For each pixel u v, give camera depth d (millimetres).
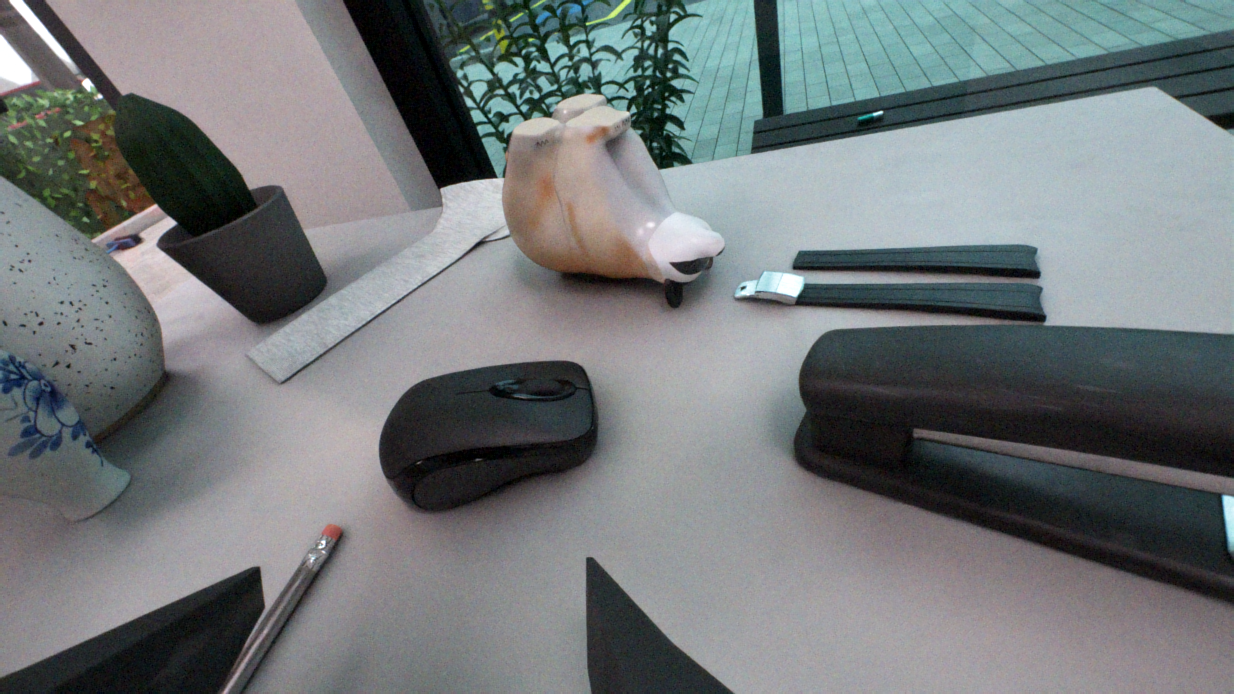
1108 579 138
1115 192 255
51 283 293
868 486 171
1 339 273
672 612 161
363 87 576
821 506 174
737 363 235
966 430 137
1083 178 269
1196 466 111
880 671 136
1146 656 125
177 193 344
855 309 241
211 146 355
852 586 153
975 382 133
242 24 528
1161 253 218
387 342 332
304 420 292
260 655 184
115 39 571
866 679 136
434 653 171
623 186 263
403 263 415
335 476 250
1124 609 132
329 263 465
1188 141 269
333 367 327
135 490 284
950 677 131
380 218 521
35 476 251
